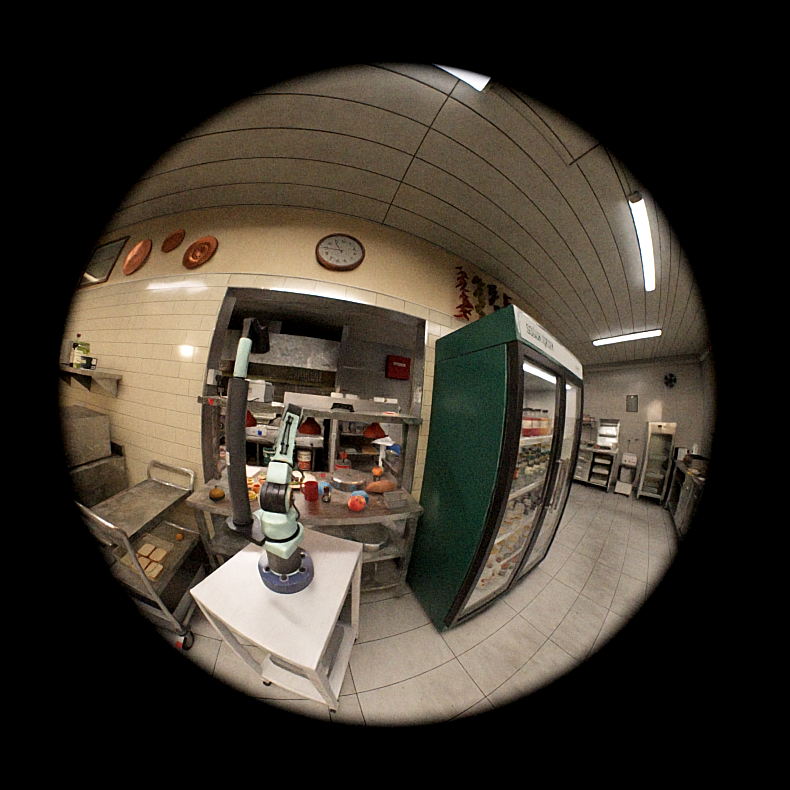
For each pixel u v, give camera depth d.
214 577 0.217
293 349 2.652
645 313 0.775
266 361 2.500
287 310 2.631
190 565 0.457
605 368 2.461
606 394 2.450
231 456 0.314
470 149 0.391
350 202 0.862
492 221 0.854
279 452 0.418
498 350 0.687
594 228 0.482
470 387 0.843
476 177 0.558
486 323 0.756
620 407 2.092
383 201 0.858
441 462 0.986
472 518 0.680
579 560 0.781
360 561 0.526
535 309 1.779
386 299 1.091
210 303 0.711
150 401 0.556
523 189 0.518
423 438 1.165
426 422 1.173
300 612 0.228
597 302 1.141
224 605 0.158
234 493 0.309
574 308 1.437
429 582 0.809
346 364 3.927
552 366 0.717
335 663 0.270
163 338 0.589
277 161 0.447
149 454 0.531
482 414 0.750
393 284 1.111
